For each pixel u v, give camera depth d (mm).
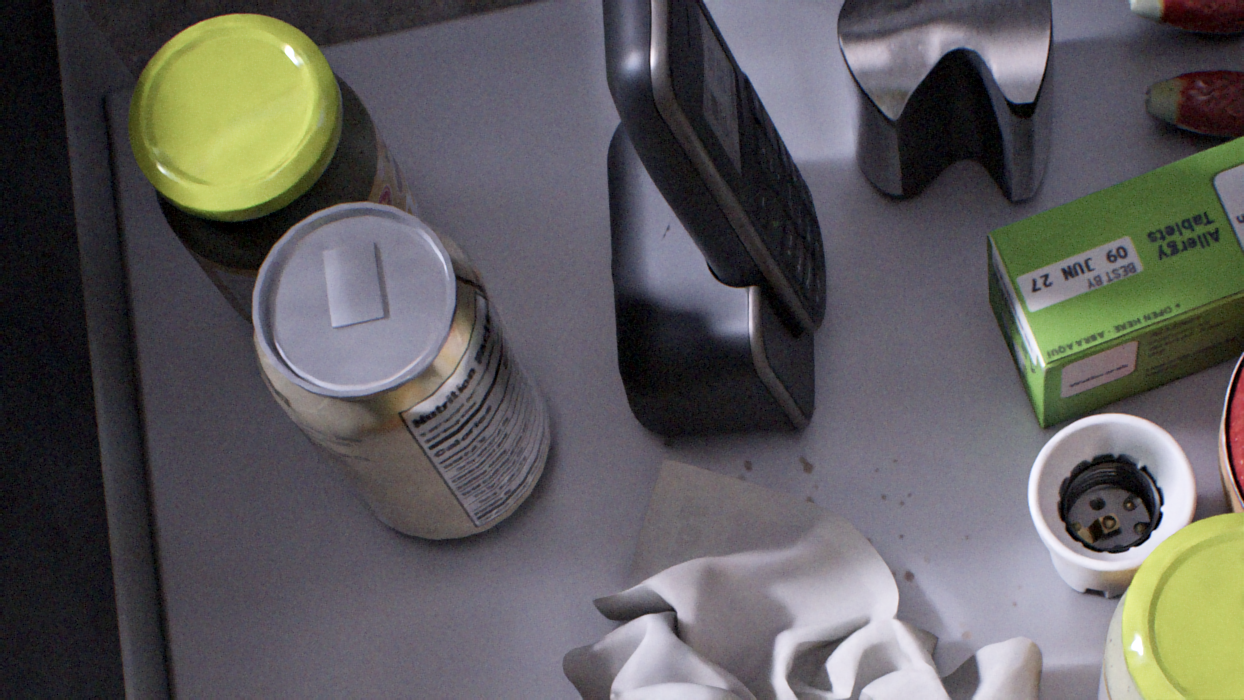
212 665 771
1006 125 721
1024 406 756
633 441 770
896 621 719
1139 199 712
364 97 811
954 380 761
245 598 775
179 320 801
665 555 753
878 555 746
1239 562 625
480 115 804
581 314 783
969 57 711
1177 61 776
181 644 774
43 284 727
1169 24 769
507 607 763
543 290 786
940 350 764
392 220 668
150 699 754
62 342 734
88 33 824
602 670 733
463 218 796
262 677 768
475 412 686
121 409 781
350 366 659
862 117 732
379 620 767
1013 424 755
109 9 1621
